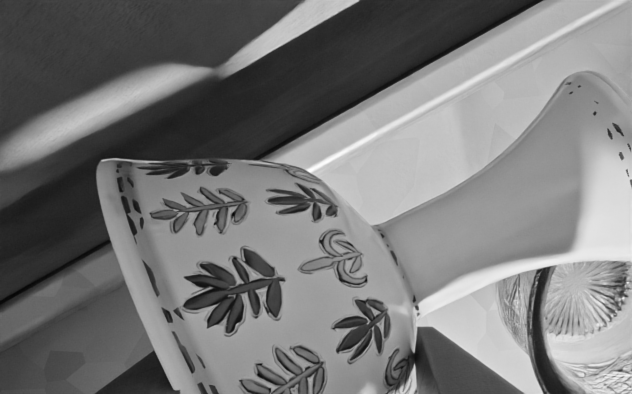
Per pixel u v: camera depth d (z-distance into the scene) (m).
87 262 0.259
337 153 0.246
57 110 0.203
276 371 0.118
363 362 0.125
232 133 0.414
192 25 0.193
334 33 0.297
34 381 0.331
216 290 0.117
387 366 0.128
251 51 0.254
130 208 0.122
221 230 0.121
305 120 0.540
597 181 0.131
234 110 0.347
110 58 0.185
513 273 0.144
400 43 0.418
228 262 0.119
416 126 0.299
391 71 0.527
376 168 0.304
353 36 0.324
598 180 0.131
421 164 0.302
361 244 0.130
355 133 0.244
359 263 0.126
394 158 0.302
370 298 0.126
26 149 0.224
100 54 0.178
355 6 0.270
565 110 0.135
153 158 0.357
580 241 0.137
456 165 0.301
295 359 0.119
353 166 0.304
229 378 0.116
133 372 0.119
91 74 0.189
